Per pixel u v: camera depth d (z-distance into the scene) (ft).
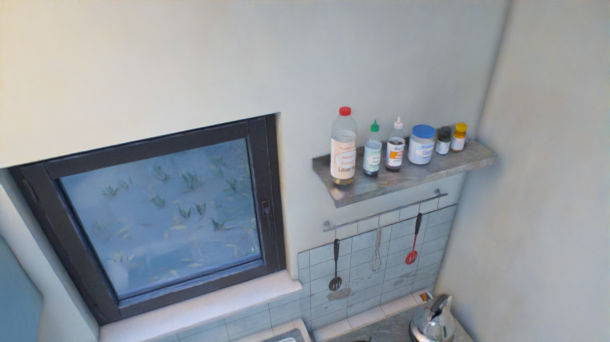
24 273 3.791
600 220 3.852
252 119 4.072
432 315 5.589
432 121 4.805
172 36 3.160
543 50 4.014
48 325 4.320
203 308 5.169
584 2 3.494
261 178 4.523
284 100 3.876
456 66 4.461
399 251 6.062
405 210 5.585
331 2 3.500
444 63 4.372
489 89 4.847
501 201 5.104
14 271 3.601
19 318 3.468
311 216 4.930
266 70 3.631
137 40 3.077
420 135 4.267
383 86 4.233
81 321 4.470
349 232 5.386
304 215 4.874
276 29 3.451
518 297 5.201
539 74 4.129
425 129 4.348
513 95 4.521
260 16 3.336
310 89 3.917
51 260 3.972
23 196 3.664
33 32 2.778
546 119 4.180
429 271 6.757
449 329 5.566
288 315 5.899
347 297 6.232
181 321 5.011
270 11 3.344
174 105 3.486
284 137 4.120
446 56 4.327
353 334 6.033
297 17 3.461
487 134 5.063
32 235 3.666
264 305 5.542
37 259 3.811
